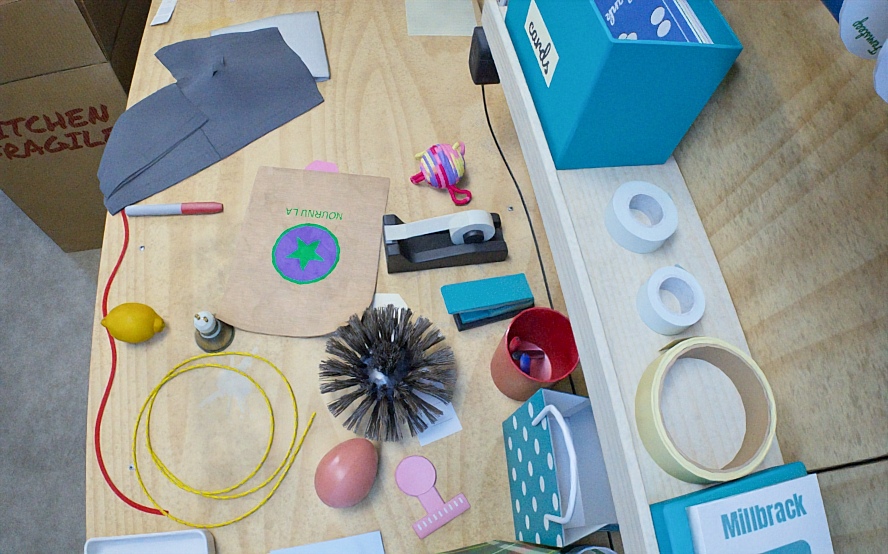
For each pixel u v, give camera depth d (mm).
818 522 247
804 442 287
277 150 725
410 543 529
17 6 791
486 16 453
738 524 246
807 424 285
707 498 263
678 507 260
